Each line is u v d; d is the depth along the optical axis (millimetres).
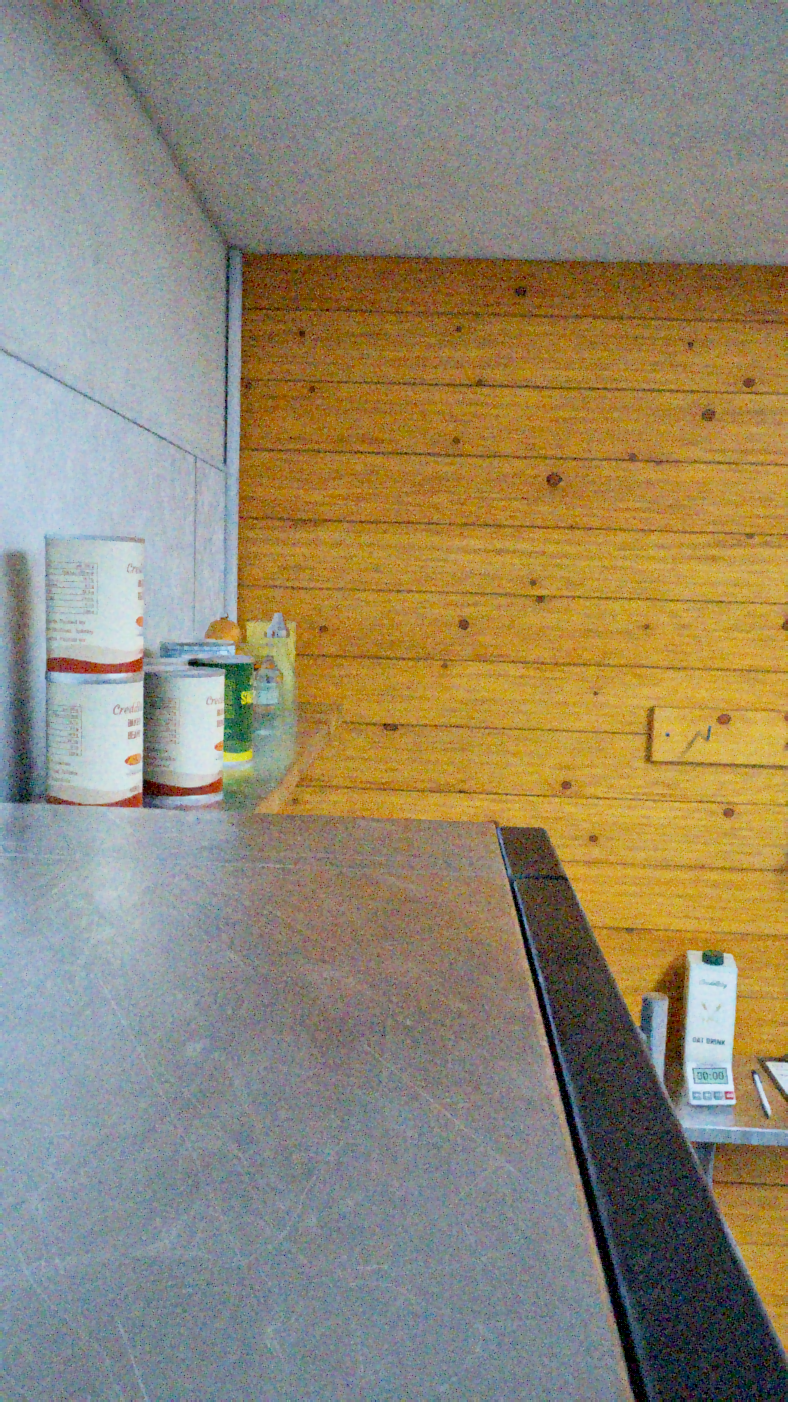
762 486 1651
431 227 1496
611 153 1226
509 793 1718
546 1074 296
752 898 1723
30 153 845
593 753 1706
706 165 1251
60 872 482
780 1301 1796
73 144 940
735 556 1664
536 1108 276
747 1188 1777
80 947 385
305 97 1111
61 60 904
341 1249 214
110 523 1073
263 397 1663
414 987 357
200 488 1467
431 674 1701
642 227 1468
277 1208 228
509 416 1653
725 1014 1632
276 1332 190
